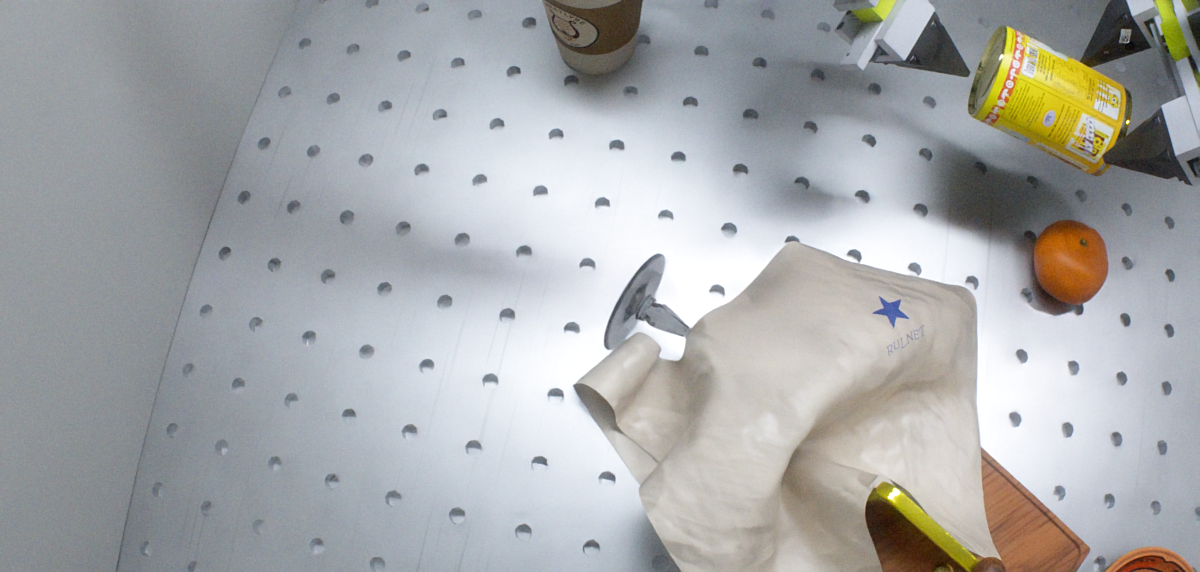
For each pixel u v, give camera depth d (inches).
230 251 28.91
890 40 19.79
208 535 25.69
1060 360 26.54
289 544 25.61
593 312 27.46
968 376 25.27
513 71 30.36
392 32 30.63
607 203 28.89
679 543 21.92
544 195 29.12
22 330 19.44
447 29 30.57
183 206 26.77
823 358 22.46
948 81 29.50
